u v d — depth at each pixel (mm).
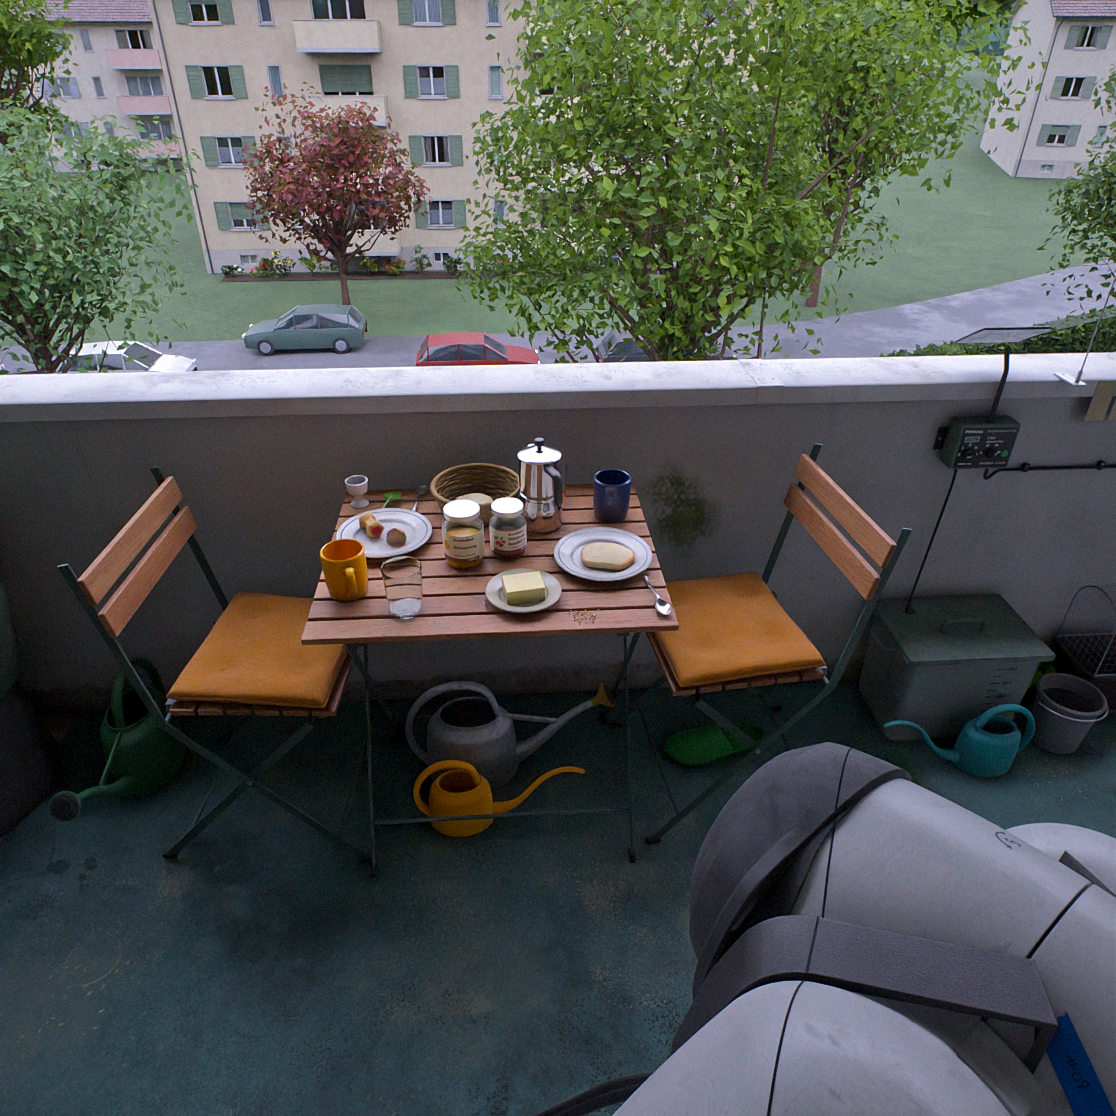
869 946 229
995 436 1952
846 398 1903
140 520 1651
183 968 1677
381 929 1752
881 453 2028
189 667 1713
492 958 1697
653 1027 1580
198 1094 1478
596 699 2017
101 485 1936
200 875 1863
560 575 1607
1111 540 2222
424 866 1884
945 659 2043
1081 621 2374
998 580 2271
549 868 1880
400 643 2253
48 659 2204
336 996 1630
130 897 1815
